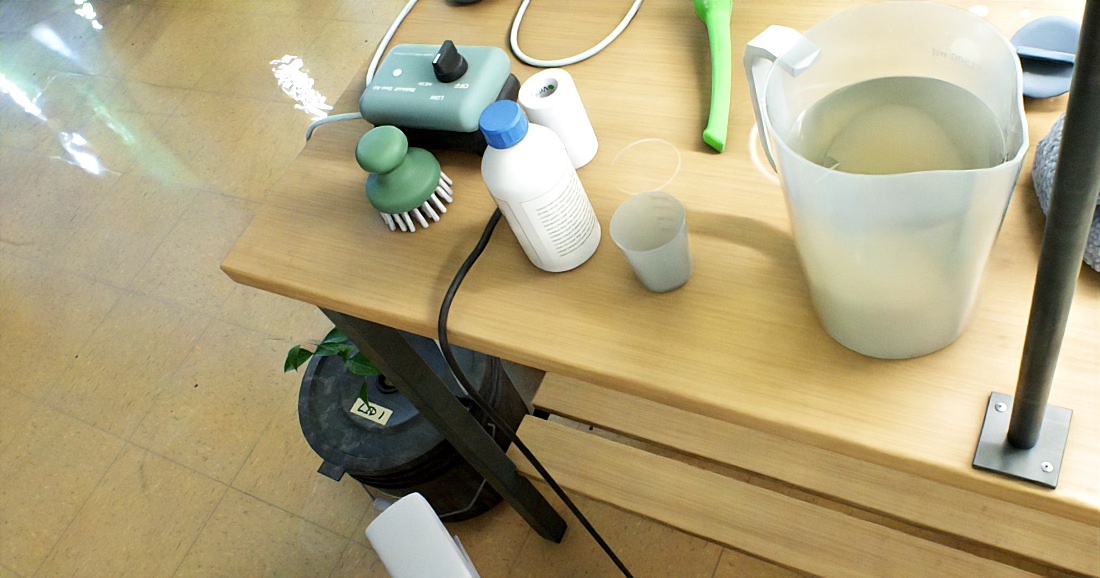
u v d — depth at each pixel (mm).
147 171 2359
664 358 633
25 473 1890
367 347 956
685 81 778
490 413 781
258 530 1632
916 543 1049
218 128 2368
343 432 1358
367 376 1404
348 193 832
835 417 571
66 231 2322
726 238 673
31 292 2226
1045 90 633
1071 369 542
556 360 661
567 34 862
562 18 878
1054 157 564
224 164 2273
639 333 650
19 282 2263
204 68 2552
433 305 725
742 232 672
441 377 1356
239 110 2384
